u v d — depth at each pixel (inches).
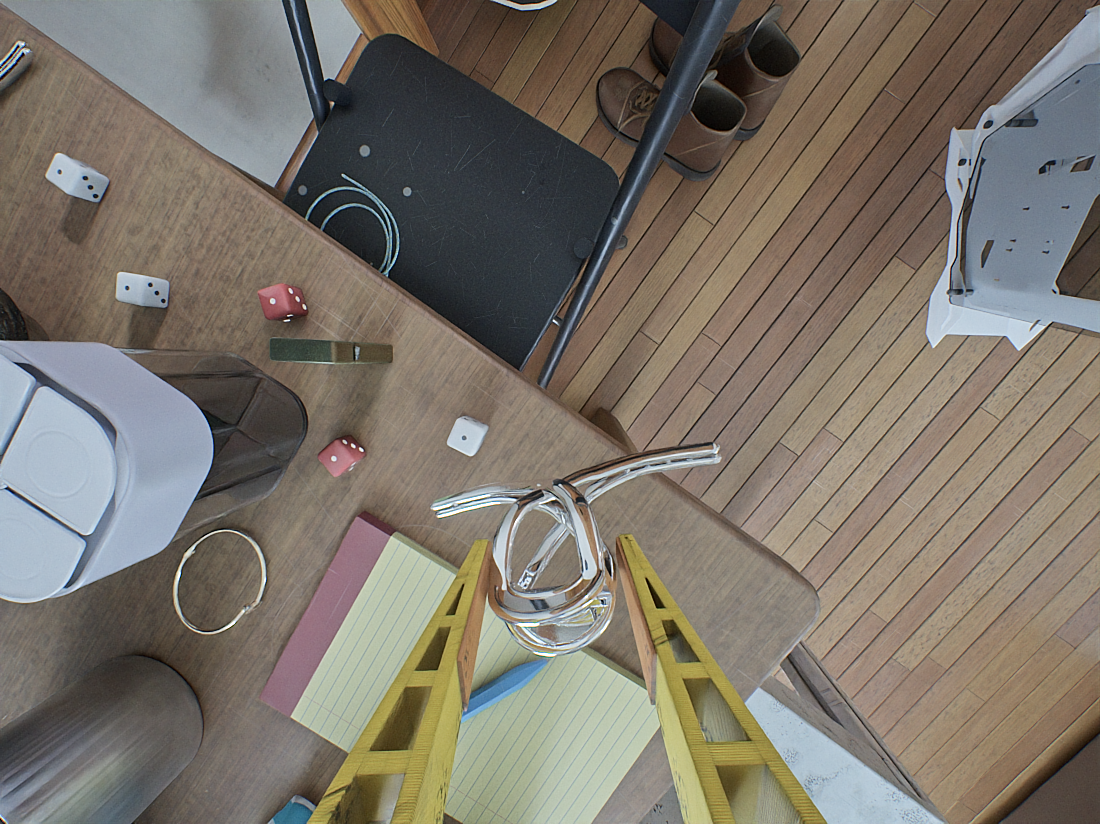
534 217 19.25
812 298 35.34
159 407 6.09
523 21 35.11
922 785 38.68
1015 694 37.16
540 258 19.41
